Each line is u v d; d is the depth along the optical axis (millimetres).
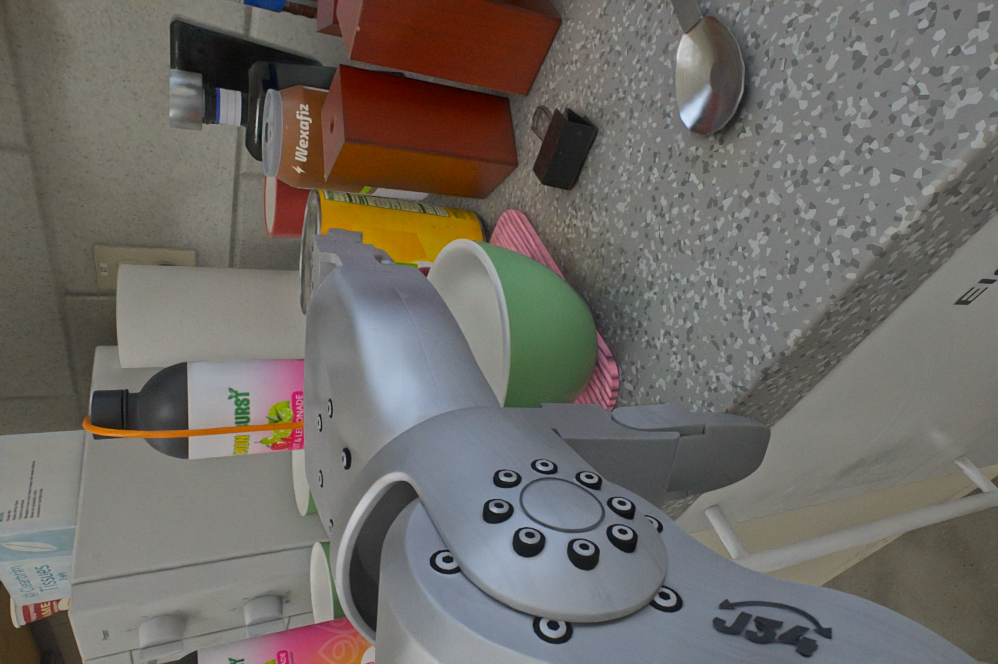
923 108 156
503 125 342
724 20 212
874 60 167
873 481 460
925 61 156
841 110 175
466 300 303
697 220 225
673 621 84
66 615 1335
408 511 105
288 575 621
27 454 632
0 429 881
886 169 164
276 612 628
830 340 198
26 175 639
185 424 299
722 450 179
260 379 321
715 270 218
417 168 329
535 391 235
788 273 192
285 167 380
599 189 277
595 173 279
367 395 137
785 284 193
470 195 370
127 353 598
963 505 446
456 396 139
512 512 93
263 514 658
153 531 606
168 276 615
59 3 543
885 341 266
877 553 1037
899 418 360
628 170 259
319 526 670
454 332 157
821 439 338
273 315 648
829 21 178
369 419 134
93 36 569
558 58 305
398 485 130
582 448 158
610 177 270
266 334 648
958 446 471
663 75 239
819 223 182
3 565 628
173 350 615
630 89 257
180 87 413
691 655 78
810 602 85
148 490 634
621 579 86
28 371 823
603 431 162
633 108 255
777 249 195
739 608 87
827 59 179
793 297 190
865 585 1056
